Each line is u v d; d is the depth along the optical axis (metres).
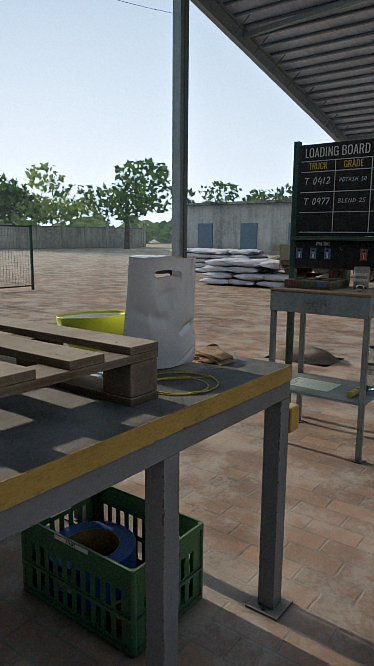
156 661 1.338
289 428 1.754
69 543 1.720
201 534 1.836
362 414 2.995
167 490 1.255
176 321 1.633
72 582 1.750
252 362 1.743
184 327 1.676
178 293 1.615
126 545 1.930
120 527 2.050
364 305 2.896
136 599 1.593
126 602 1.601
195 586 1.850
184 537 1.751
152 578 1.307
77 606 1.807
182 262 1.599
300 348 3.631
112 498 2.097
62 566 1.771
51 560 1.837
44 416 1.202
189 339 1.694
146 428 1.161
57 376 1.081
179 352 1.664
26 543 1.881
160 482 1.247
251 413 1.540
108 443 1.071
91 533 2.040
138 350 1.269
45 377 1.057
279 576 1.829
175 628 1.349
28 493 0.925
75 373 1.119
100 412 1.233
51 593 1.863
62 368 1.119
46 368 1.124
